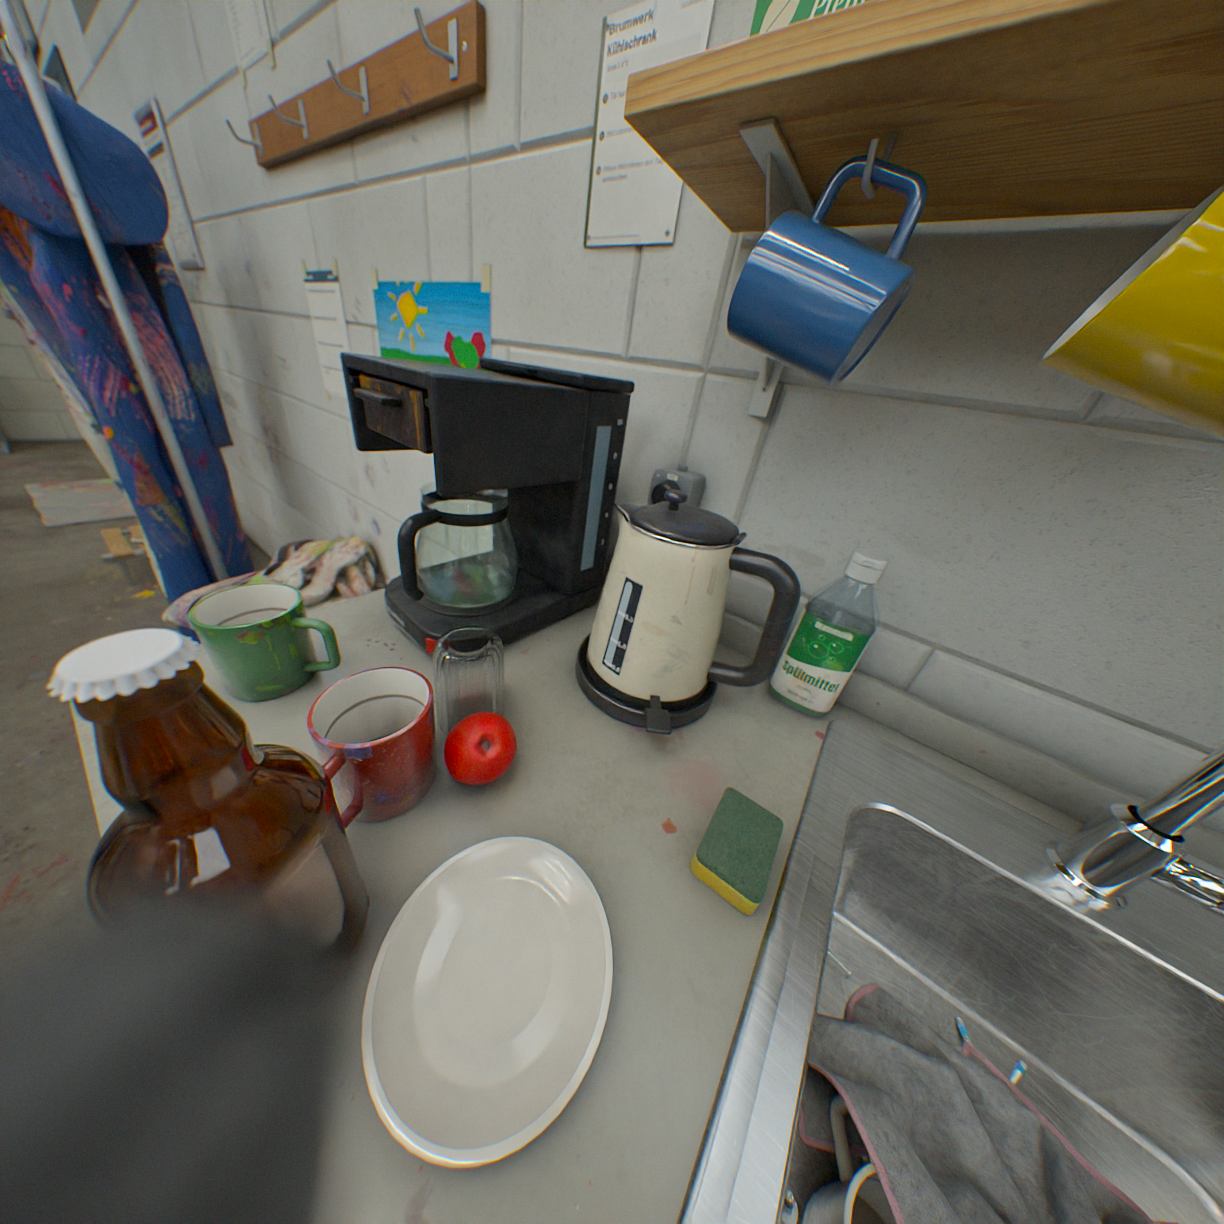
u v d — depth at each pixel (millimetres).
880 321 268
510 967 237
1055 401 342
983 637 423
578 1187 180
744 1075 215
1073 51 178
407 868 280
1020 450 364
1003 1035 372
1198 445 308
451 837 302
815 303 252
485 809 325
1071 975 330
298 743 352
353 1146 181
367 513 1279
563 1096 190
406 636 503
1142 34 166
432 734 312
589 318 585
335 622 507
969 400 374
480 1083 196
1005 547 391
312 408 1282
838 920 438
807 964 263
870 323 252
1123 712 377
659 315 522
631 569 383
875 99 222
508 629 498
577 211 545
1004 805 400
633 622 394
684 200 464
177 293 1100
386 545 1268
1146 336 186
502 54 540
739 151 289
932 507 415
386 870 277
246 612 402
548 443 422
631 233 507
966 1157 288
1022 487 371
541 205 575
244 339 1457
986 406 370
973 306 353
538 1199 176
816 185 316
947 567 423
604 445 490
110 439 1127
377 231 813
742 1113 203
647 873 300
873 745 450
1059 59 182
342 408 1154
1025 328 340
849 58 202
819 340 260
